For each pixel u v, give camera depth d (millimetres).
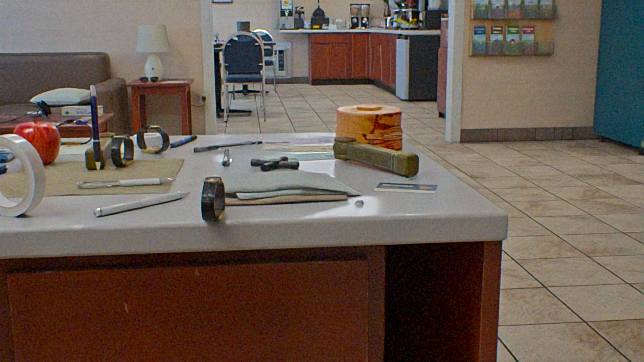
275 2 12230
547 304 2606
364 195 997
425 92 9401
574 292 2719
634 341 2296
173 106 5875
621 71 5681
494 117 6157
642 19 5359
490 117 6153
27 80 5493
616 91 5767
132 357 923
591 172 4896
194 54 5806
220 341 930
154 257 919
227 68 7520
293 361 946
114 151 1175
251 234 876
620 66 5694
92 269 898
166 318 917
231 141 1470
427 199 971
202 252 924
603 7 5937
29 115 4370
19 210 892
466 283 1010
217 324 925
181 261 924
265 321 931
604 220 3704
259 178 1050
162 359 928
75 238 856
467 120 6139
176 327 921
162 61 5793
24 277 888
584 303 2611
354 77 12038
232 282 915
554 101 6179
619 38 5697
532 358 2186
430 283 1214
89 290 899
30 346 907
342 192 988
